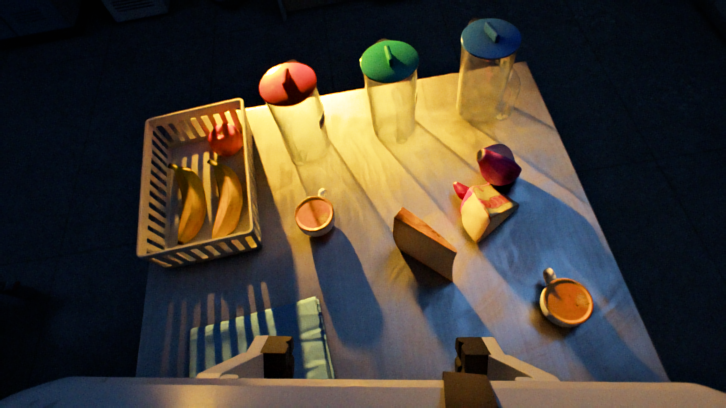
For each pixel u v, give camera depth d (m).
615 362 0.599
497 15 2.181
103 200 1.889
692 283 1.457
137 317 1.611
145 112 2.120
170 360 0.666
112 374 1.519
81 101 2.208
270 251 0.737
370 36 2.208
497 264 0.684
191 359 0.654
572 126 1.811
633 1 2.126
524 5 2.195
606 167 1.702
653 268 1.494
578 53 2.002
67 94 2.245
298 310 0.676
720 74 1.858
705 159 1.672
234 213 0.744
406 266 0.698
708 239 1.522
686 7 2.068
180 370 0.657
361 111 0.865
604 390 0.119
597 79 1.917
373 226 0.739
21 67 2.392
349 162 0.808
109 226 1.820
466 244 0.705
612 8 2.118
